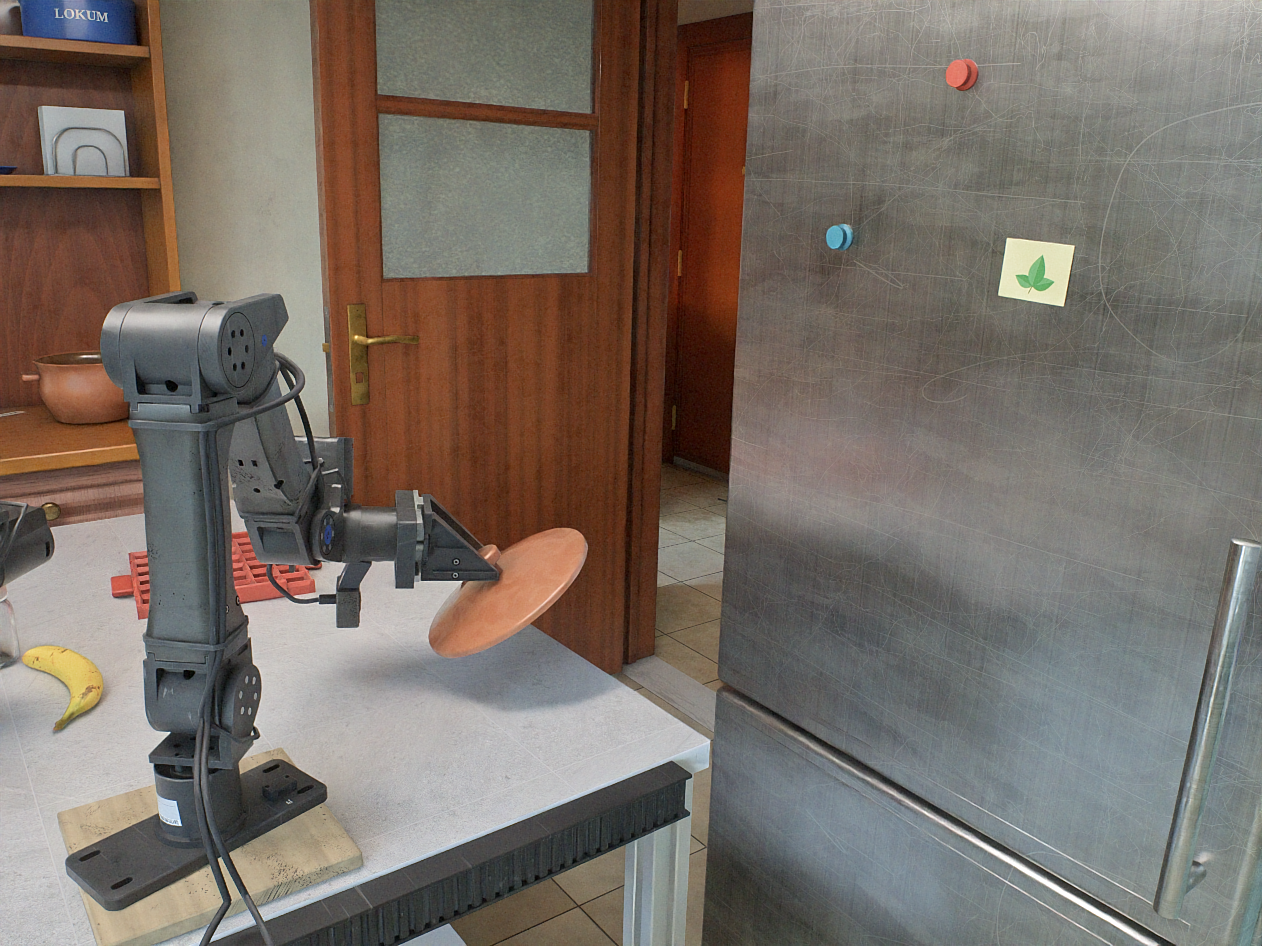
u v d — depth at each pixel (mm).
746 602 1304
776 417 1211
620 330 2588
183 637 709
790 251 1153
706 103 4655
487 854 775
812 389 1156
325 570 1349
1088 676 918
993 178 928
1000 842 1027
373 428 2212
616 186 2476
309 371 2350
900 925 1156
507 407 2423
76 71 1909
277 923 690
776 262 1174
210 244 2150
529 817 824
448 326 2272
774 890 1338
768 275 1188
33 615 1173
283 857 735
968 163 947
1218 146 763
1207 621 822
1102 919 940
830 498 1156
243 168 2154
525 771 886
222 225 2156
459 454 2368
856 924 1217
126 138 1991
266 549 879
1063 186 873
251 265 2213
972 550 1006
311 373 2354
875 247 1052
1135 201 823
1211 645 765
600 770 891
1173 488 831
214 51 2063
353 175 2052
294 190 2231
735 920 1419
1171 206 799
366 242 2103
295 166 2219
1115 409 863
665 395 5199
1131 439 855
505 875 784
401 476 2284
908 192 1008
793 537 1215
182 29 2016
